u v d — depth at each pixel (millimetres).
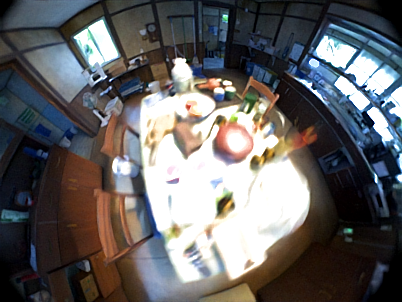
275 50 1347
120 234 725
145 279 425
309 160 1051
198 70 2257
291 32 704
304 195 174
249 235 226
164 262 595
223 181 397
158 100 670
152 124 527
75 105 943
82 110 1138
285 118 1533
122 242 670
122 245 647
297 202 181
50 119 935
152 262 580
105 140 438
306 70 947
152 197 372
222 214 330
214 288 385
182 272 195
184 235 291
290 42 875
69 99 785
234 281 414
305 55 734
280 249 527
